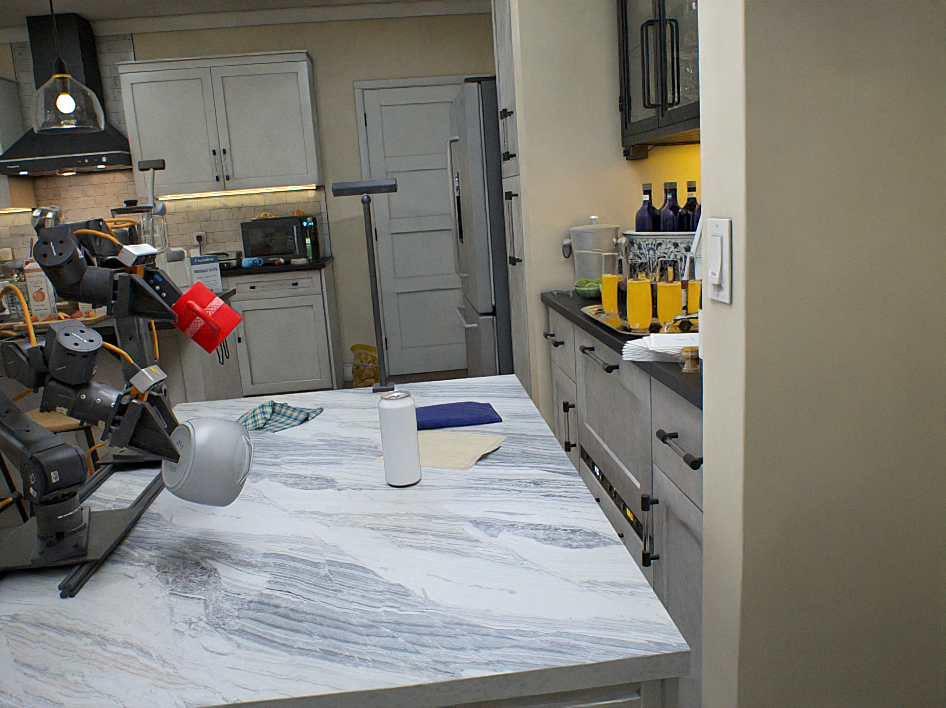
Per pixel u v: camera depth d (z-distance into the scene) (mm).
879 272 976
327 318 4754
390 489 1319
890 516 1052
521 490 1274
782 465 1018
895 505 1050
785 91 916
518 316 3306
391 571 1023
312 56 5000
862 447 1025
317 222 4832
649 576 1651
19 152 4501
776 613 1064
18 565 1050
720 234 1005
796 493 1029
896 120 938
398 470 1313
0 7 4274
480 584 972
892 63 923
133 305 1150
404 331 5455
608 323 1800
